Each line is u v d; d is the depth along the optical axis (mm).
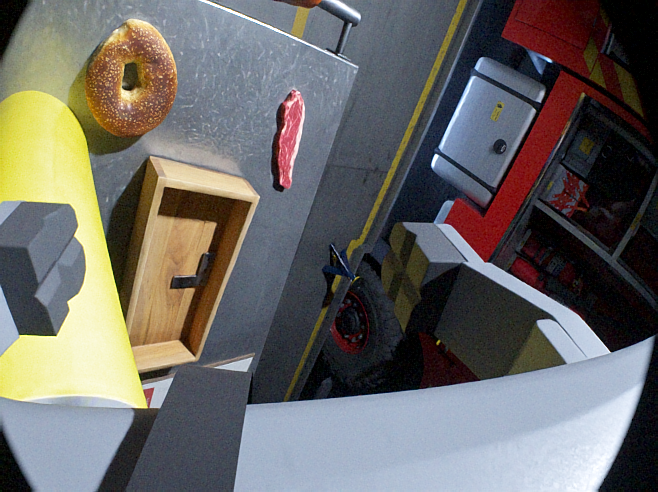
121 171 366
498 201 1938
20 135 205
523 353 52
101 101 290
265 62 411
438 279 66
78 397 111
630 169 1550
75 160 237
